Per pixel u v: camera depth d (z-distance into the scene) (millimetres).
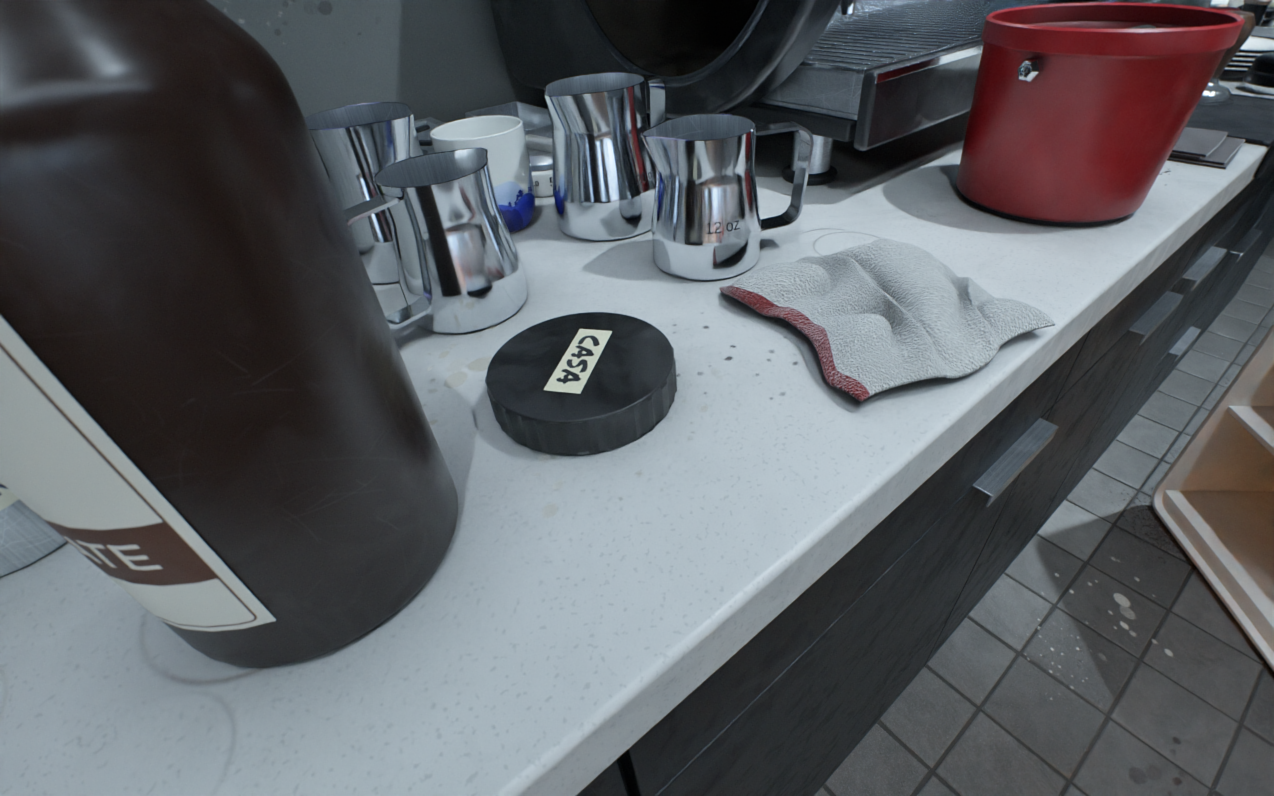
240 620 179
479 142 435
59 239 109
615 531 241
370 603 201
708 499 252
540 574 227
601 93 405
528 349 311
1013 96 413
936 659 1110
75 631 217
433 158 367
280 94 144
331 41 667
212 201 126
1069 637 1127
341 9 660
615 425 270
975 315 320
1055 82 389
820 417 289
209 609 174
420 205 322
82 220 110
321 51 666
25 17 101
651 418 282
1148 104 378
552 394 279
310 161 155
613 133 424
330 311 161
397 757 177
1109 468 1459
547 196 561
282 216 142
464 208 332
